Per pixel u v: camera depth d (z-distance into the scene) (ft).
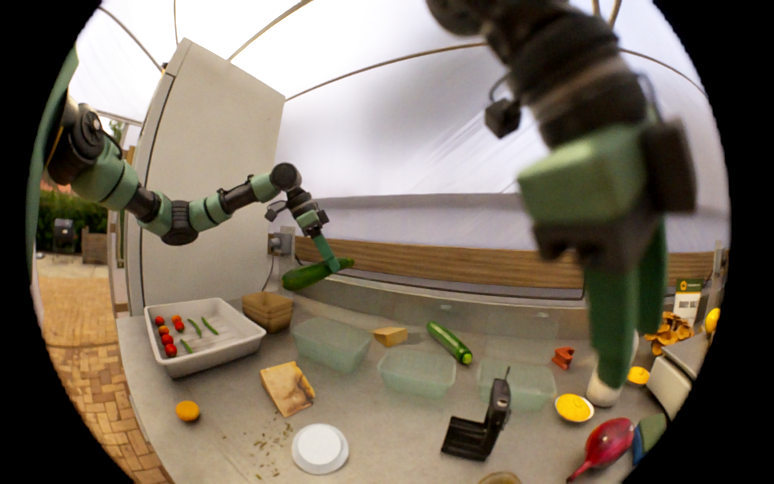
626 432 0.221
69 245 7.374
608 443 0.248
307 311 2.254
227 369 1.026
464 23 0.259
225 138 2.433
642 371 0.570
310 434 0.631
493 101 0.459
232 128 2.507
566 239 0.221
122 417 1.243
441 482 0.459
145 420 0.393
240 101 2.545
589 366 0.965
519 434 0.624
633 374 0.614
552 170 0.204
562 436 0.513
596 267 0.226
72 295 3.409
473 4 0.193
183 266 1.998
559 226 0.228
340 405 0.917
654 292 0.220
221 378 0.927
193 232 1.335
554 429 0.577
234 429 0.608
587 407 0.585
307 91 3.319
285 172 1.474
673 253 0.986
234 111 2.489
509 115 0.423
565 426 0.565
